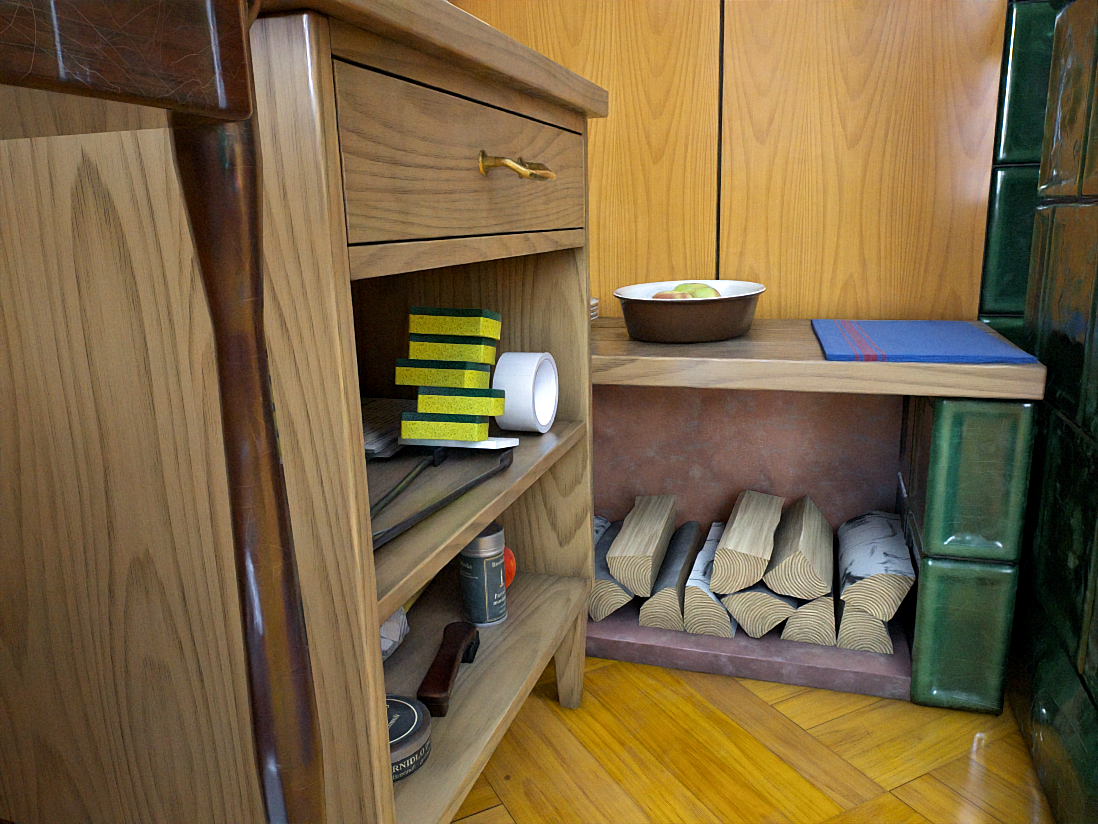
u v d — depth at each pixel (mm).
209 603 560
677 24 1367
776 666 1140
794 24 1315
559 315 1002
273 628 324
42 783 660
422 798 672
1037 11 1215
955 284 1332
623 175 1452
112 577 582
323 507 512
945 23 1252
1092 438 897
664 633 1220
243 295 296
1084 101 982
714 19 1348
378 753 549
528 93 764
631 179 1449
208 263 291
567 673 1086
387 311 1072
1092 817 782
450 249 621
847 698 1106
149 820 631
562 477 1051
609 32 1403
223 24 250
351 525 509
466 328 839
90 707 622
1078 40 1018
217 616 561
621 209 1467
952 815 888
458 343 857
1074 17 1033
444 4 545
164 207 496
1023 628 1060
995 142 1277
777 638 1197
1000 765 965
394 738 697
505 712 786
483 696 814
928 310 1353
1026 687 1005
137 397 537
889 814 892
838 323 1267
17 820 682
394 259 540
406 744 691
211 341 509
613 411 1516
